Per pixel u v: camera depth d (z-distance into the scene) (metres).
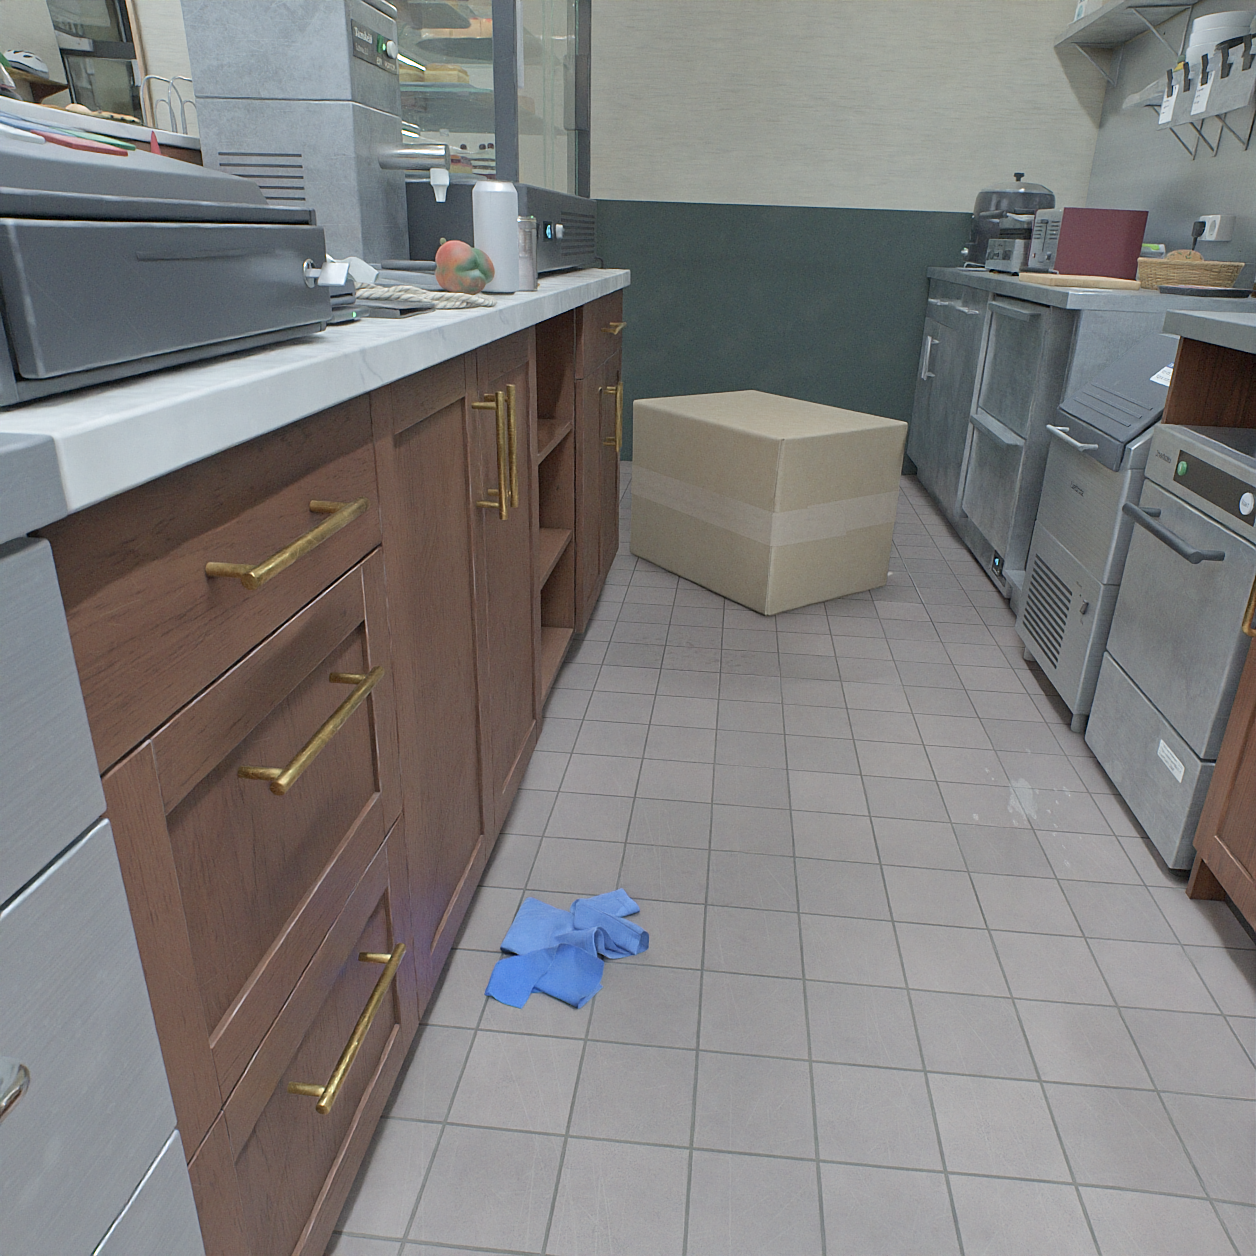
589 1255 1.017
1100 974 1.438
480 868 1.431
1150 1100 1.225
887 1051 1.289
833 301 4.235
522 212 1.786
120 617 0.540
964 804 1.863
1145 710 1.773
